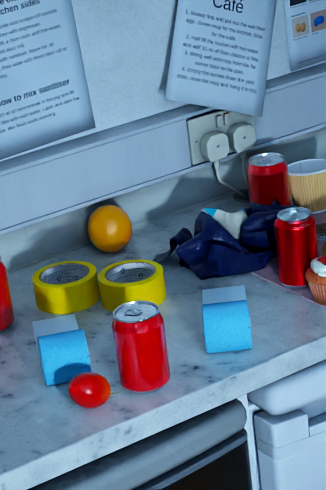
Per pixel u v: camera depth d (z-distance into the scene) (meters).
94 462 1.842
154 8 2.379
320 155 2.674
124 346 1.859
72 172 2.322
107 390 1.859
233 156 2.502
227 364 1.945
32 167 2.276
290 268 2.120
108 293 2.143
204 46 2.409
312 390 2.002
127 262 2.210
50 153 2.301
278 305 2.105
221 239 2.228
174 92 2.385
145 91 2.416
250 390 1.936
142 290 2.129
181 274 2.258
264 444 2.030
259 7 2.462
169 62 2.428
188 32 2.390
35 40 2.265
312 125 2.589
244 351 1.976
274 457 2.020
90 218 2.357
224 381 1.904
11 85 2.262
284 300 2.119
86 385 1.838
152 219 2.491
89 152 2.330
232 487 1.972
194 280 2.230
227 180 2.563
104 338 2.069
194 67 2.402
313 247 2.115
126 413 1.848
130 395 1.893
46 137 2.324
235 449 1.958
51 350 1.912
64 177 2.316
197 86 2.408
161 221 2.491
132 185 2.398
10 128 2.283
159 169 2.420
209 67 2.418
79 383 1.838
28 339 2.097
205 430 1.902
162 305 2.155
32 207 2.297
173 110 2.448
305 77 2.546
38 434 1.823
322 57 2.612
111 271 2.193
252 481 2.071
